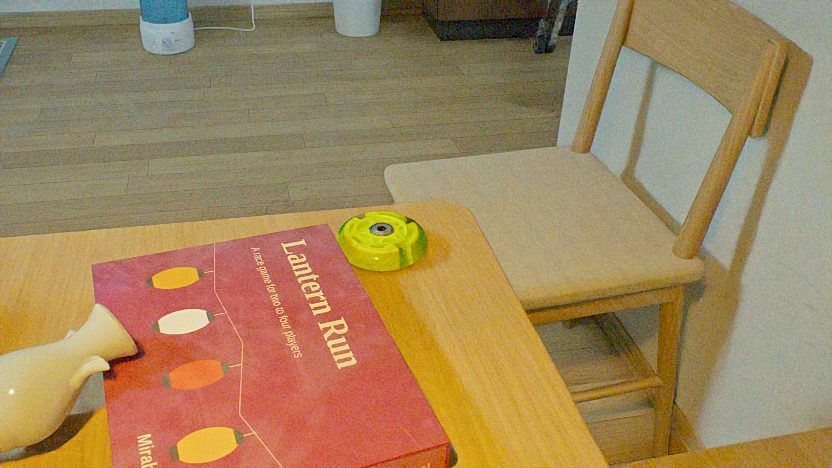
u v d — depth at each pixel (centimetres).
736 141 108.9
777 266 115.6
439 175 136.9
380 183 224.3
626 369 163.6
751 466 89.0
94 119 251.8
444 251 70.8
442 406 55.0
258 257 63.3
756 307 121.3
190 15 302.8
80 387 49.8
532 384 57.1
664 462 89.0
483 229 122.6
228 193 216.7
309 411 49.6
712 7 118.0
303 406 50.0
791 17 107.9
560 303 113.1
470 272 68.3
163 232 71.7
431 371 57.9
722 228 128.0
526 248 118.6
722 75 117.1
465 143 247.2
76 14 321.7
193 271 61.4
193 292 59.2
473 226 74.5
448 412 54.5
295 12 340.9
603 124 166.2
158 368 52.4
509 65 303.9
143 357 53.2
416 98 274.7
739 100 108.0
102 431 52.0
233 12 334.8
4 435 46.7
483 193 131.9
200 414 49.1
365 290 65.7
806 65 105.9
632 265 116.6
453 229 73.9
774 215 115.2
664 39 129.4
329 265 62.7
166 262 62.3
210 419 48.8
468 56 310.3
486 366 58.5
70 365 49.1
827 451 91.3
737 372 127.7
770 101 106.0
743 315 124.7
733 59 114.0
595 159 144.3
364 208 76.5
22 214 204.1
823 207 105.2
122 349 51.0
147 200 212.1
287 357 53.7
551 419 54.3
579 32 173.4
